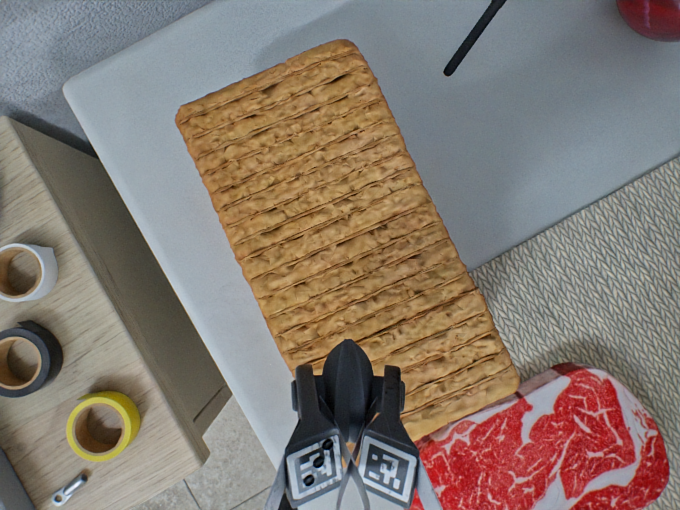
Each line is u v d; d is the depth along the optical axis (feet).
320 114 0.819
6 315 1.267
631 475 1.071
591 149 1.195
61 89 1.483
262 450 3.528
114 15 1.310
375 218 0.816
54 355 1.227
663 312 1.170
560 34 1.203
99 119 1.162
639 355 1.165
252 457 3.524
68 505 1.254
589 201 1.190
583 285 1.167
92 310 1.274
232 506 3.507
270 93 0.824
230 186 0.811
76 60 1.397
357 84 0.826
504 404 1.070
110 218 1.615
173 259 1.155
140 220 1.161
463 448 1.063
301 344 0.799
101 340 1.272
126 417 1.206
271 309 0.802
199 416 1.445
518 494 1.062
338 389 0.544
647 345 1.166
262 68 1.178
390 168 0.820
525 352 1.157
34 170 1.284
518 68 1.197
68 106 1.584
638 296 1.170
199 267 1.156
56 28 1.242
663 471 1.075
